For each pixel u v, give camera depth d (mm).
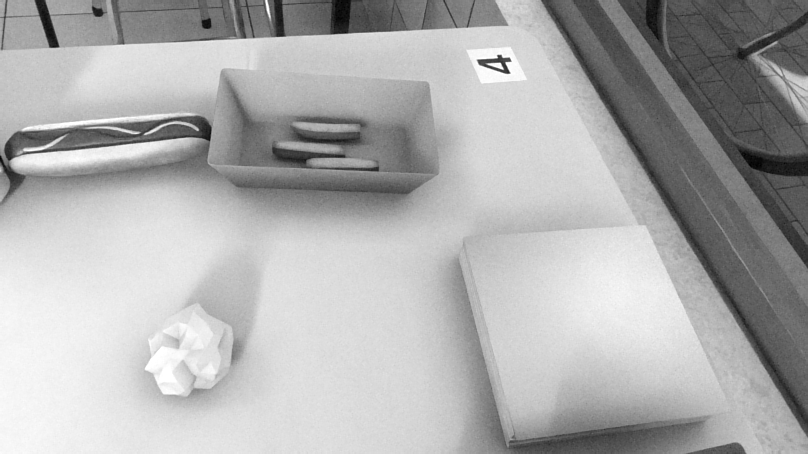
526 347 444
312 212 518
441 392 445
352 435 419
